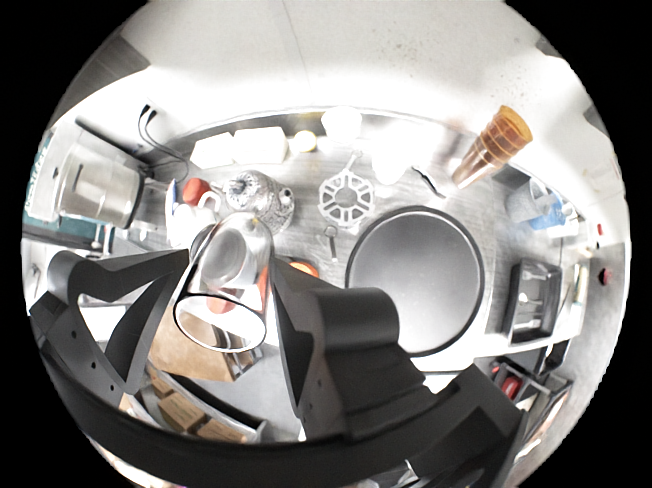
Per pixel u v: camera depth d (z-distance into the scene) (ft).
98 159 0.652
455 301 1.124
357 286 1.259
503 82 0.398
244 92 1.042
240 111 1.280
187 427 2.513
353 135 0.962
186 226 1.089
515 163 0.959
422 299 1.173
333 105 1.176
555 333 0.851
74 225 0.980
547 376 1.313
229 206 1.010
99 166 0.682
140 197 1.335
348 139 0.986
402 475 0.473
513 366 2.545
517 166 0.952
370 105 1.103
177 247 1.601
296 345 0.207
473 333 1.070
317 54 0.699
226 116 1.334
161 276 0.188
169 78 0.655
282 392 4.050
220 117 1.338
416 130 1.128
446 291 1.148
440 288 1.159
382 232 1.276
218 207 1.428
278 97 1.123
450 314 1.119
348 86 0.954
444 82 0.669
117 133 1.043
